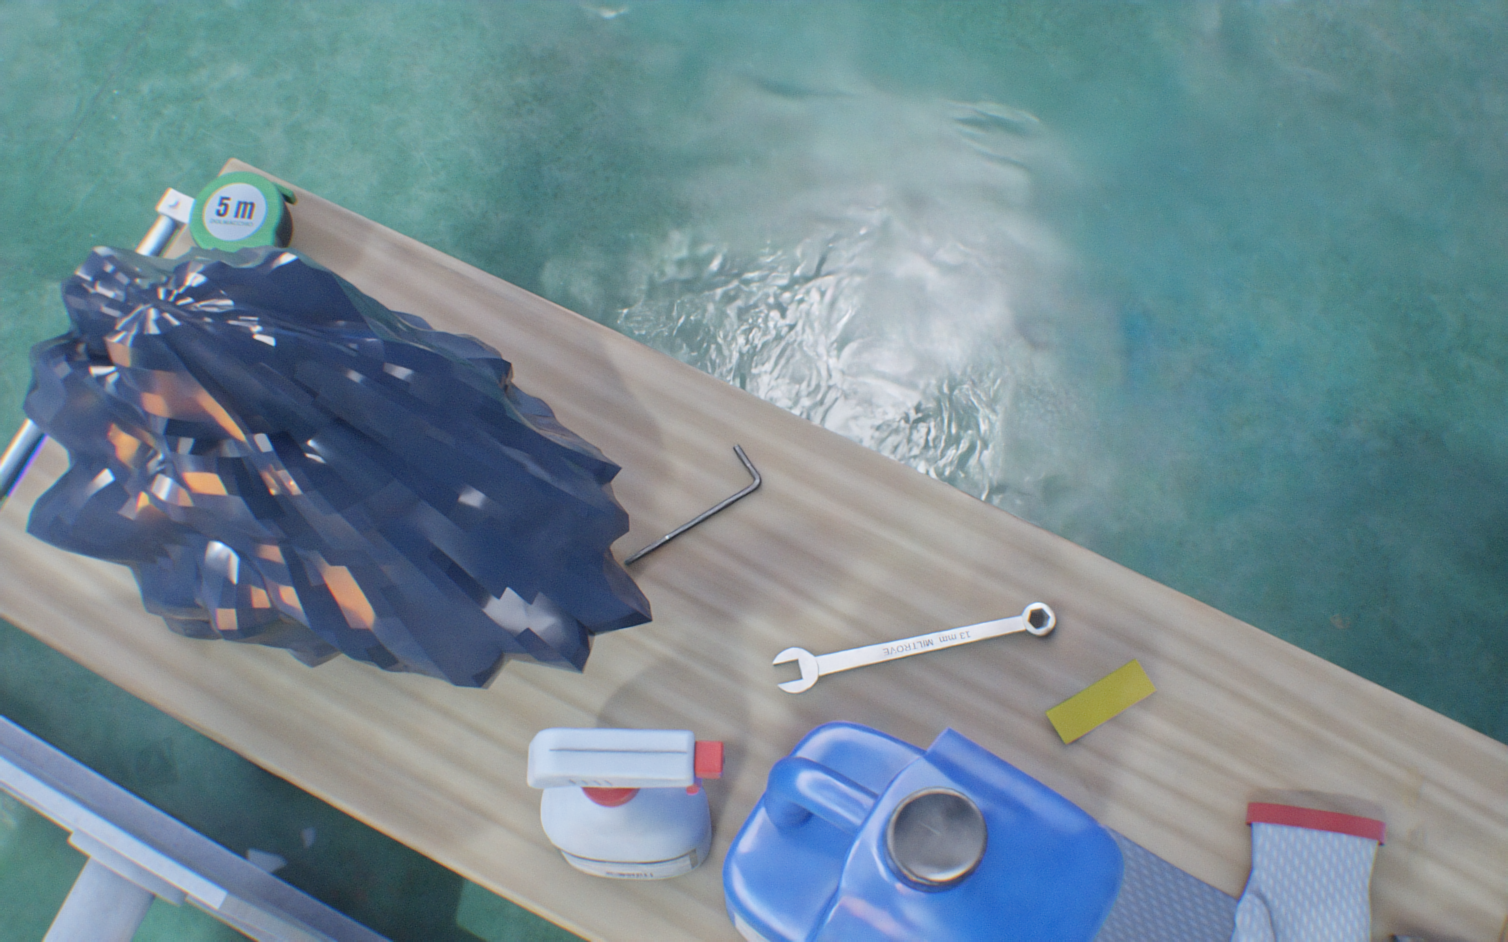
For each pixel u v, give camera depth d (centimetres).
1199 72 202.8
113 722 176.5
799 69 202.5
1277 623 180.5
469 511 100.8
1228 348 190.9
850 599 116.8
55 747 175.6
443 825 111.7
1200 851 111.2
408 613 100.9
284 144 199.2
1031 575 117.4
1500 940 108.8
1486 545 183.3
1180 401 188.8
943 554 117.9
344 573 99.2
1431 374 190.0
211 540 101.0
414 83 201.9
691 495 119.2
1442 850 111.0
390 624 100.6
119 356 90.0
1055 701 114.5
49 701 177.2
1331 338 191.4
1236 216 196.4
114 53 203.7
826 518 118.7
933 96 201.3
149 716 176.8
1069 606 116.7
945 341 191.0
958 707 114.4
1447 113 201.5
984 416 188.1
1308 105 201.5
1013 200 196.8
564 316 123.6
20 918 169.5
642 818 97.4
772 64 202.7
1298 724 113.9
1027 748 113.5
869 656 115.0
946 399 188.7
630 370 122.2
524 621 104.6
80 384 94.9
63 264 194.2
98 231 195.6
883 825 86.4
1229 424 187.9
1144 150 199.1
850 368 189.9
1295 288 193.4
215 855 165.2
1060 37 204.2
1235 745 113.5
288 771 112.8
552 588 106.1
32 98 201.8
